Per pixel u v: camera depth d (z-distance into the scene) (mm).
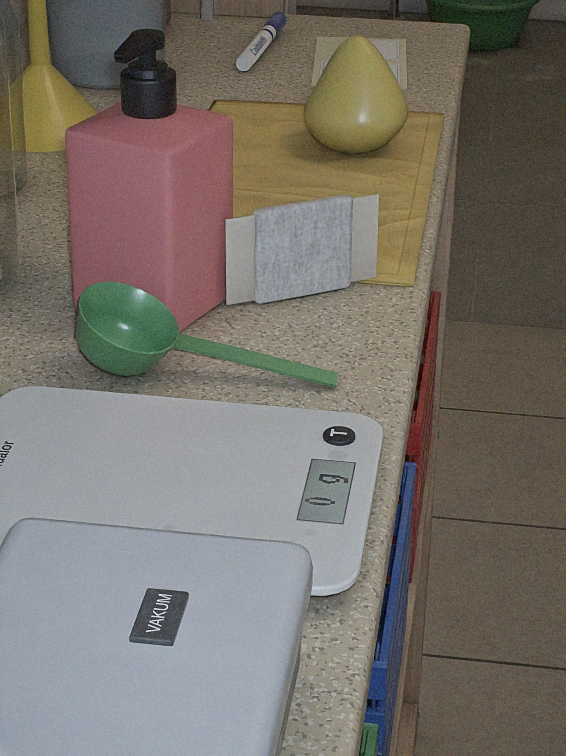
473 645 2238
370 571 836
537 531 2480
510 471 2626
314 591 795
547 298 3174
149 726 619
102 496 860
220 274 1084
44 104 1341
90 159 1021
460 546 2442
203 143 1023
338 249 1103
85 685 639
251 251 1080
